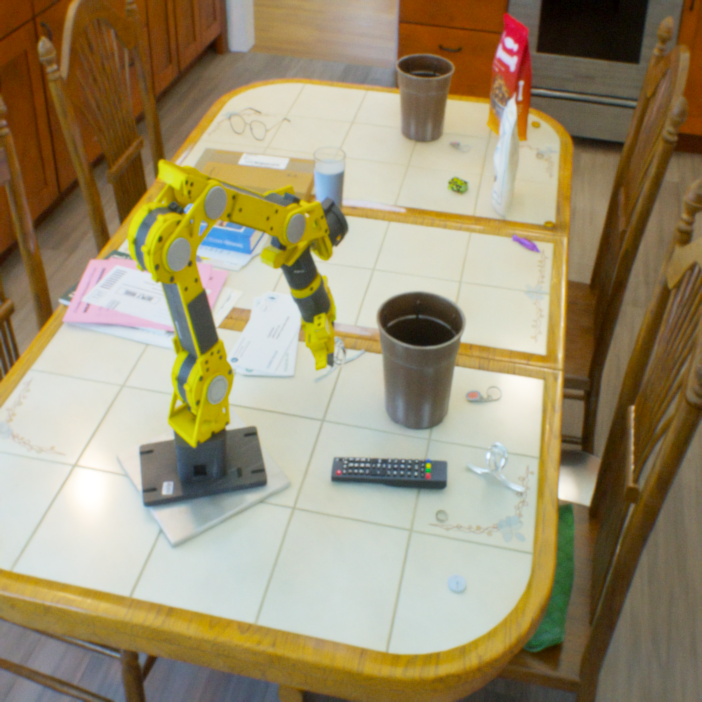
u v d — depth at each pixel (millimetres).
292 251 1582
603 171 4340
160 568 1458
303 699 2196
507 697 2249
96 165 4307
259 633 1369
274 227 1505
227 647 1361
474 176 2467
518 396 1786
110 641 1465
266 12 5946
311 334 1643
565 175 2477
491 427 1717
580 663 1719
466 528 1530
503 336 1931
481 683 1416
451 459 1652
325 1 6123
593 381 2370
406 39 4518
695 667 2320
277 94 2858
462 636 1370
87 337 1910
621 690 2268
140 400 1762
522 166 2514
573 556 1913
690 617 2434
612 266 2395
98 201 2400
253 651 1353
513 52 2533
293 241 1533
